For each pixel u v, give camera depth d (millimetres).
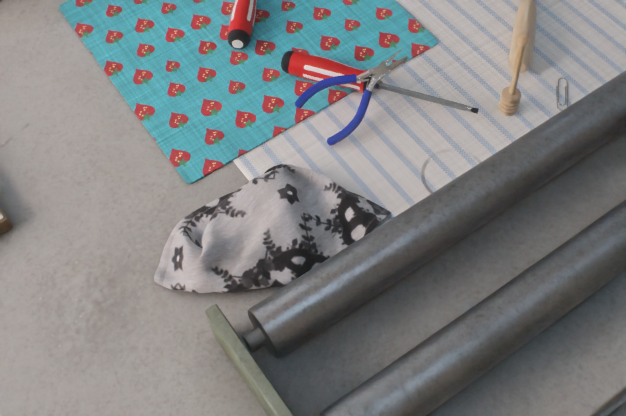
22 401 704
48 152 854
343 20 930
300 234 755
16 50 939
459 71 881
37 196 823
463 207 719
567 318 718
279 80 886
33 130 871
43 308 753
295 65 866
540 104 851
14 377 717
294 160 829
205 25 939
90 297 757
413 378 633
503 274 745
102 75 909
